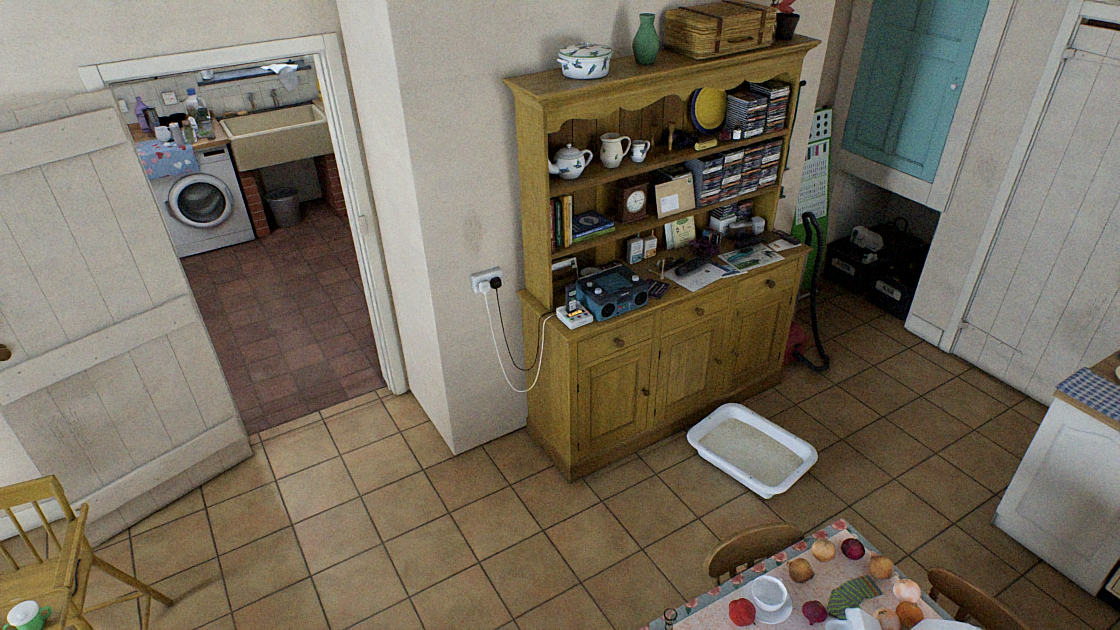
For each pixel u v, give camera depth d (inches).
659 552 130.27
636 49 115.45
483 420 150.41
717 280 137.18
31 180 103.12
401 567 128.47
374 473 147.39
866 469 146.31
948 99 156.96
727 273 139.22
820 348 177.42
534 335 136.45
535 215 121.67
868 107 175.44
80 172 107.39
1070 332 151.10
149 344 125.62
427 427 158.53
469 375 141.81
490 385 146.30
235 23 112.95
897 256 197.15
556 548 131.44
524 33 111.49
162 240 120.38
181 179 210.74
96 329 117.89
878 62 169.20
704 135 136.72
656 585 124.61
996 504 138.29
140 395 127.98
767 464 142.74
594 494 141.86
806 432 155.49
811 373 172.21
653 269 140.93
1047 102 140.70
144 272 120.18
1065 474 116.83
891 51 165.44
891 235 208.48
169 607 122.54
